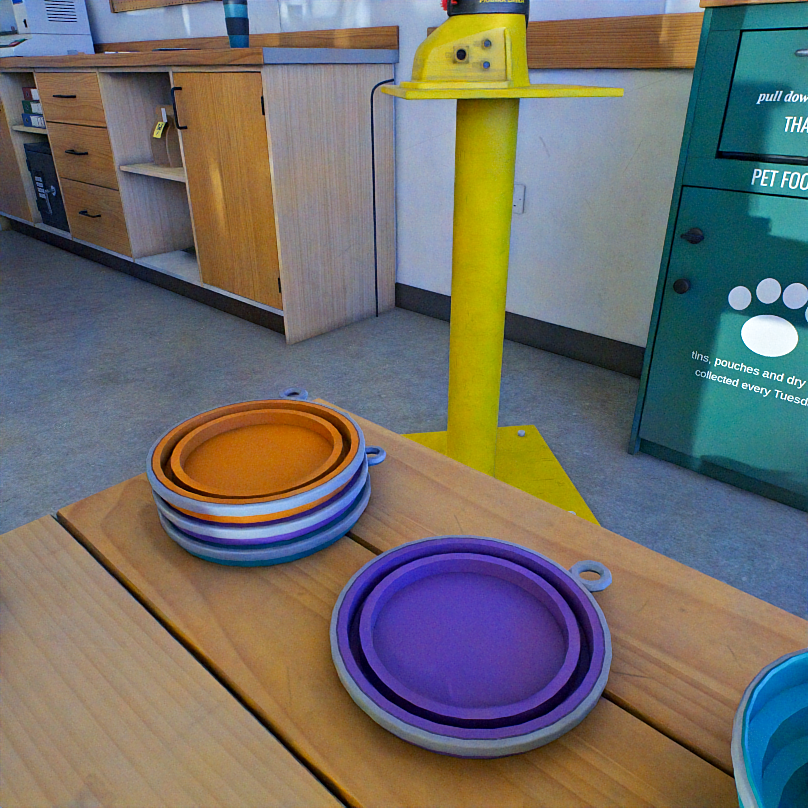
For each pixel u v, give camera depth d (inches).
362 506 15.73
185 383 78.87
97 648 12.60
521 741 10.18
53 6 127.03
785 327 50.47
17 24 128.48
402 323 96.75
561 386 77.37
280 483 15.28
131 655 12.44
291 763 10.49
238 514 13.85
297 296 87.82
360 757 10.56
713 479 59.81
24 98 127.33
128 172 107.39
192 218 95.33
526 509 16.47
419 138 89.65
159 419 70.82
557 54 71.99
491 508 16.52
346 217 89.86
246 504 13.89
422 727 10.41
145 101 105.92
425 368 82.27
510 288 87.77
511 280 87.23
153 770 10.40
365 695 10.95
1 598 13.81
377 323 96.83
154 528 15.86
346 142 85.92
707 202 51.26
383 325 96.06
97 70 99.54
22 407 73.58
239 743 10.81
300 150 81.09
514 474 59.90
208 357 85.91
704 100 49.02
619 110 70.35
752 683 9.31
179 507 14.47
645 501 56.88
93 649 12.58
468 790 10.07
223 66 79.09
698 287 53.92
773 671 9.47
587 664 11.97
